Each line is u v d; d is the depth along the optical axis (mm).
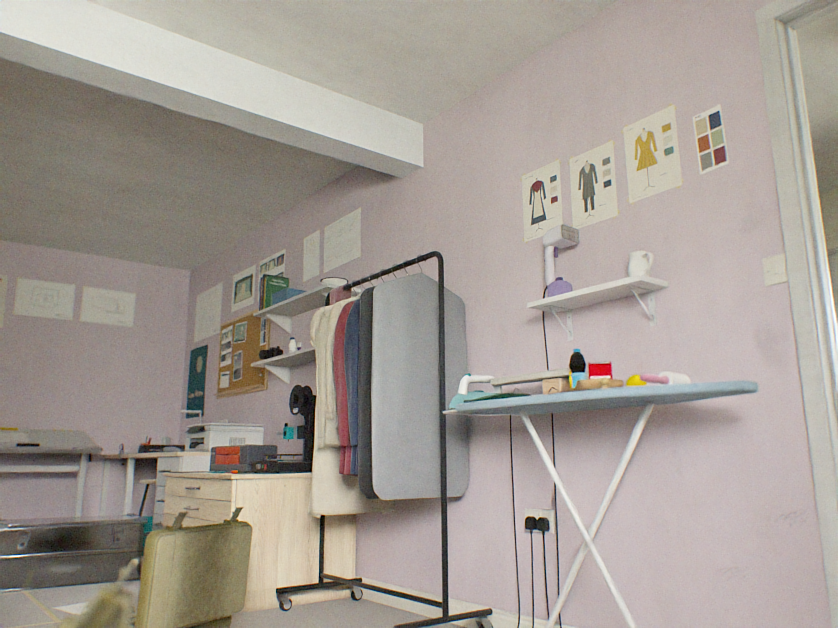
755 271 2065
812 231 1990
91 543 3932
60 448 4770
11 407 5234
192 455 4126
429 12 2684
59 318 5544
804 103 2113
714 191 2205
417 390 2798
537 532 2615
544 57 2910
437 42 2877
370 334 2840
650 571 2218
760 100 2120
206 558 2328
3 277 5349
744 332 2069
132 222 5006
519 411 2476
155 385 5915
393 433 2703
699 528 2104
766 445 1975
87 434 5523
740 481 2022
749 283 2075
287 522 3344
